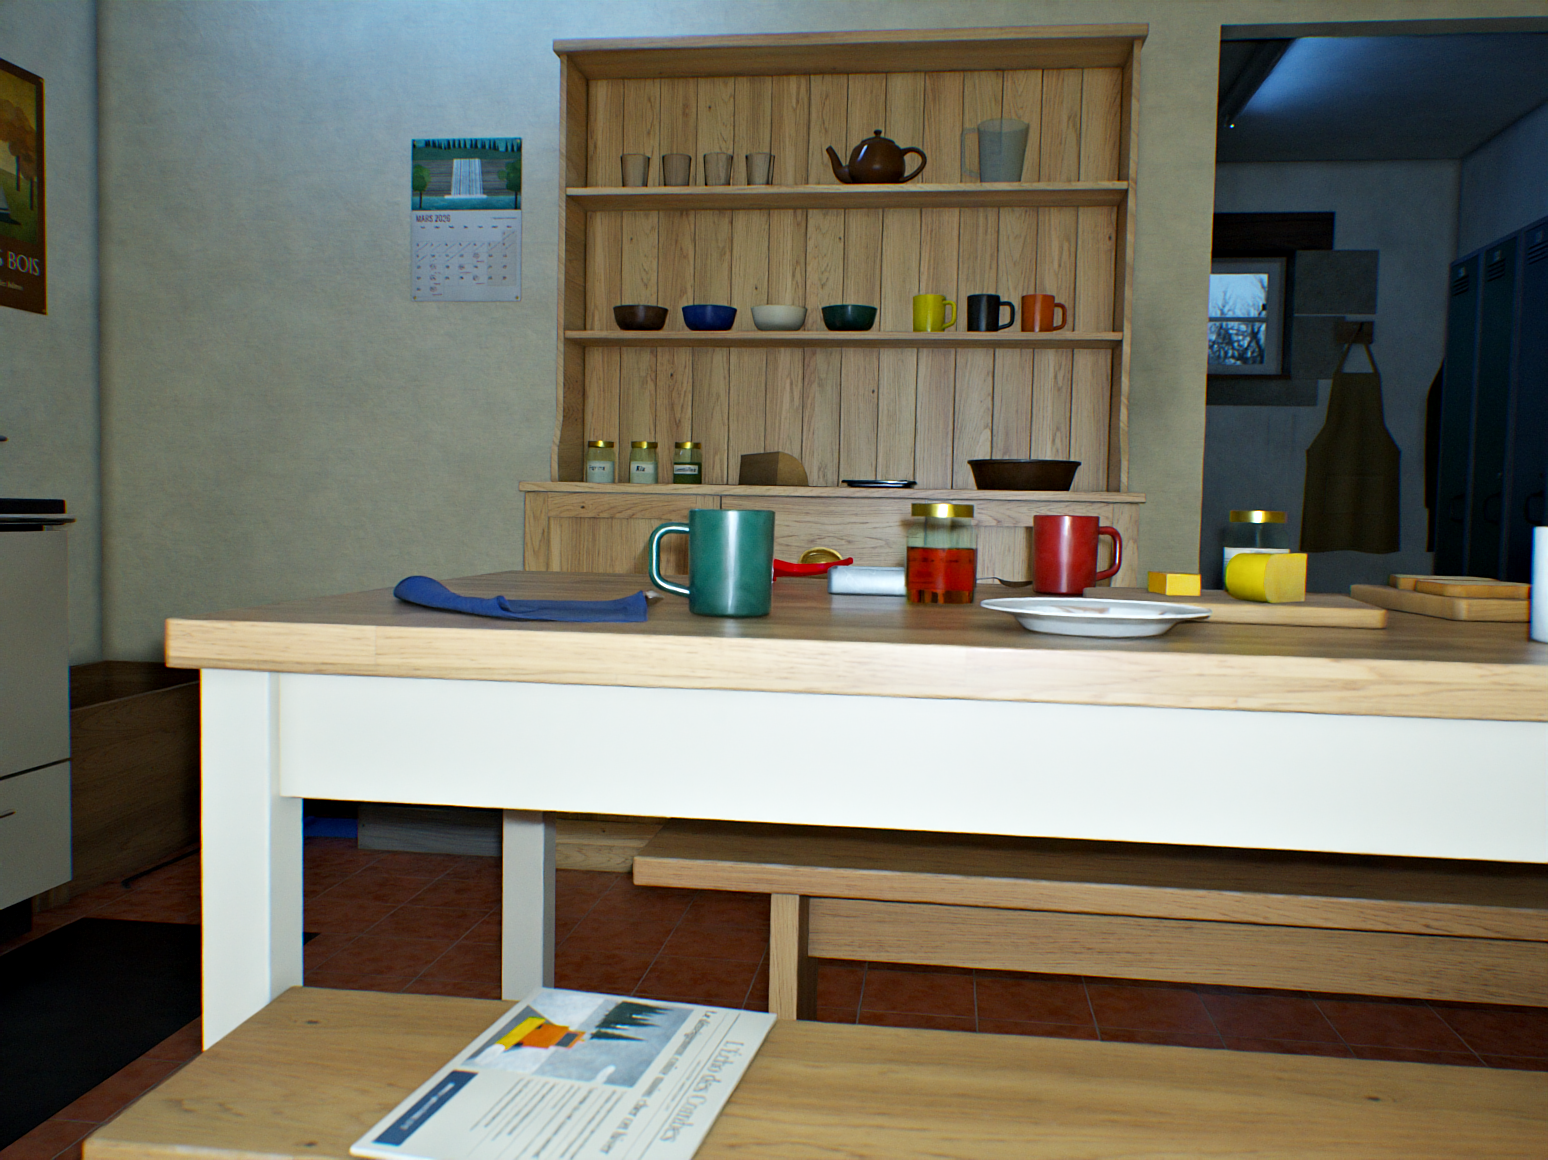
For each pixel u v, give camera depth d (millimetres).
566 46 3153
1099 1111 910
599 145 3372
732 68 3258
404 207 3470
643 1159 818
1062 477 2954
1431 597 1349
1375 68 4766
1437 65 4722
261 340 3544
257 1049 983
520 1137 843
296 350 3532
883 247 3290
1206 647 993
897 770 1022
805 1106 908
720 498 2956
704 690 1039
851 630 1072
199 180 3542
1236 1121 899
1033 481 2933
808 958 1658
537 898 1834
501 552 3488
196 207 3547
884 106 3270
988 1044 1020
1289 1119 904
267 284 3533
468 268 3453
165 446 3599
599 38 3142
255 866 1077
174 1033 2099
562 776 1058
